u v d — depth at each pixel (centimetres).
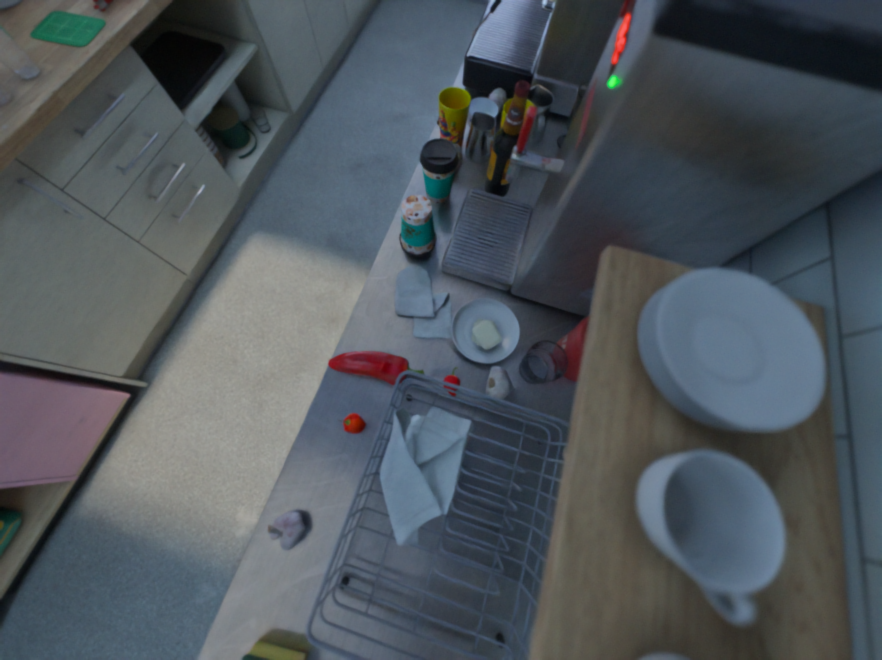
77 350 121.3
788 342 30.3
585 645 25.3
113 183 116.2
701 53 27.6
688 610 26.4
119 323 133.0
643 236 47.8
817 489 29.8
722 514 26.7
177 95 143.9
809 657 25.7
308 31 184.8
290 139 207.1
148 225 132.3
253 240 182.4
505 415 66.4
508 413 68.9
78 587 128.6
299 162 201.5
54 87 92.7
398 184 199.5
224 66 153.0
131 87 112.8
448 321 74.8
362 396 68.7
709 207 40.3
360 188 197.2
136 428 148.3
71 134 101.6
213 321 166.2
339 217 189.8
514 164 57.2
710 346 30.6
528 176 89.9
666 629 25.9
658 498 23.4
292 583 57.7
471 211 83.8
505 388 65.4
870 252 33.5
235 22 152.6
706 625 26.1
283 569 58.3
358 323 73.9
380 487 63.3
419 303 74.4
